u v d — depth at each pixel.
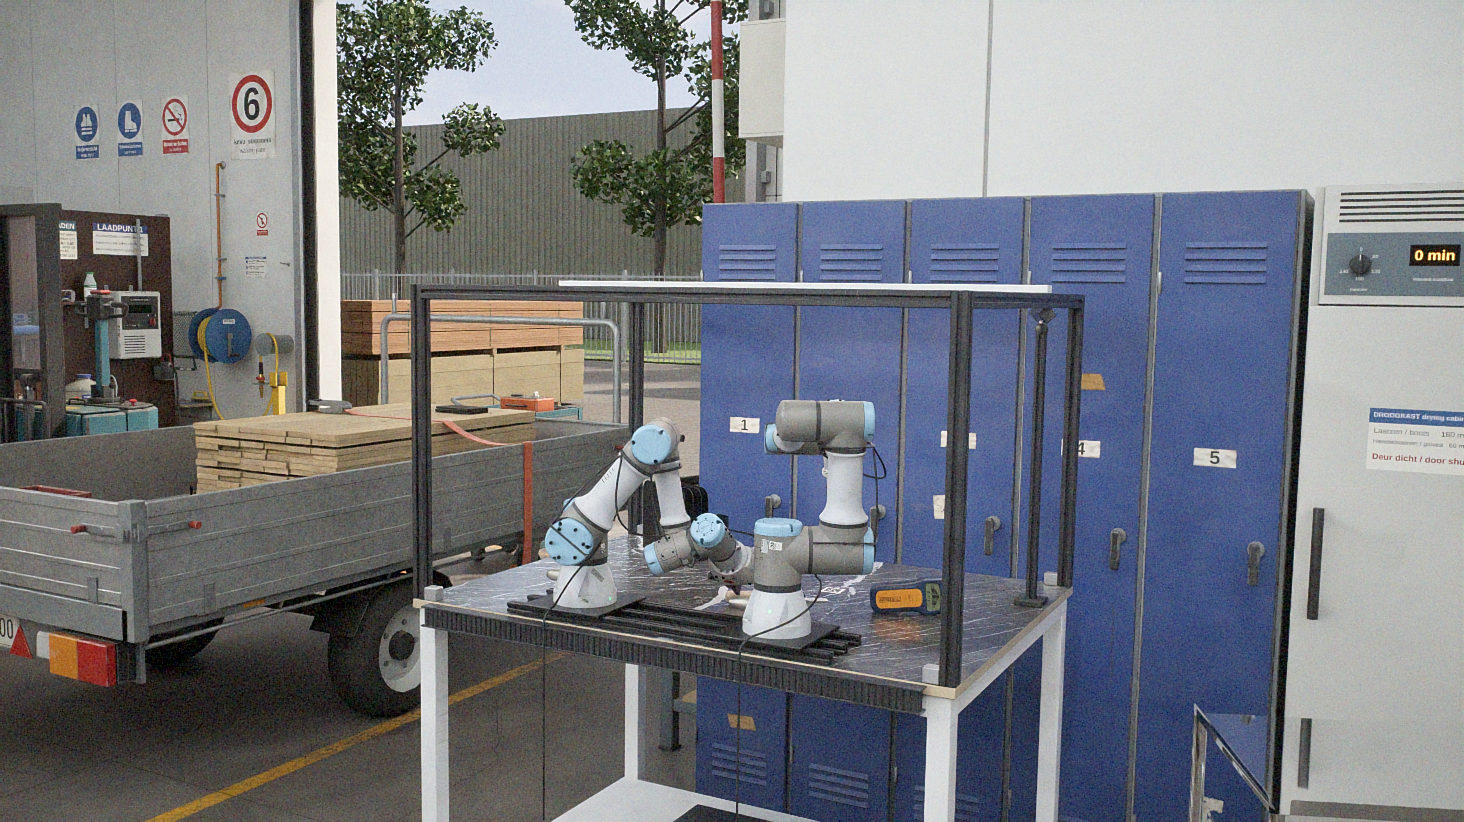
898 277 3.132
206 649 5.338
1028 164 3.452
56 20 9.548
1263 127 3.164
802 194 3.782
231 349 8.591
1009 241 2.992
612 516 2.366
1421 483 2.579
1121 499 2.914
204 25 8.788
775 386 3.318
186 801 3.755
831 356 3.235
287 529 3.859
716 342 3.393
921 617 2.528
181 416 9.225
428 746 2.649
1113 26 3.318
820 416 2.231
